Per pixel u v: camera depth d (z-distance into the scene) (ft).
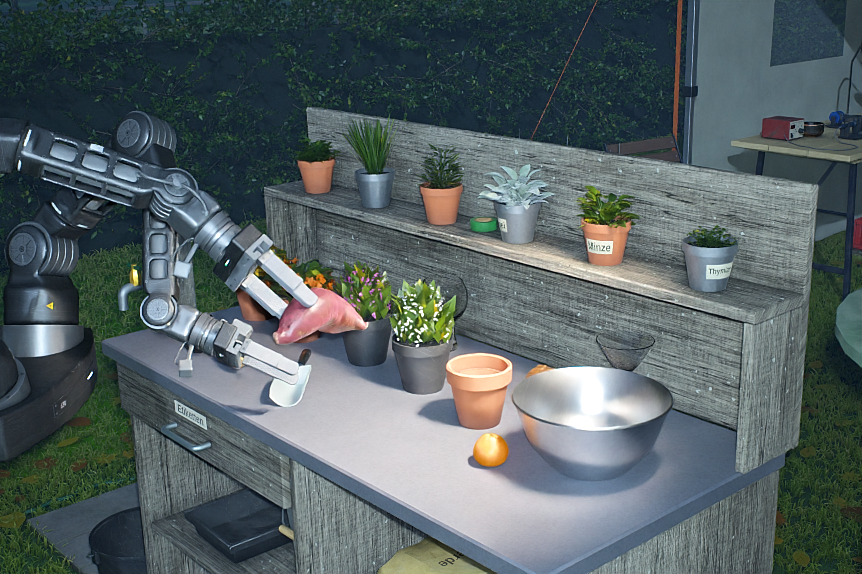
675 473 6.112
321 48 24.137
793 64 19.487
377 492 6.023
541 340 7.710
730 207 6.321
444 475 6.155
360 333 7.645
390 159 8.548
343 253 9.279
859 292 4.222
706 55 17.797
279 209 9.203
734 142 17.854
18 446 6.180
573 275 6.714
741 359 6.482
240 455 7.298
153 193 5.578
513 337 7.919
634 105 30.307
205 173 21.188
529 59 28.288
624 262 6.756
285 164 23.938
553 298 7.537
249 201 23.745
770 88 19.191
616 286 6.474
